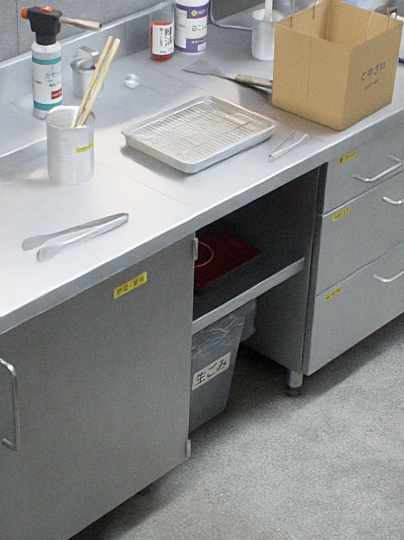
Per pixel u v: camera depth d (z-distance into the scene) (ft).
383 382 12.454
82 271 8.976
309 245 11.203
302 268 11.317
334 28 11.306
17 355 8.836
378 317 12.394
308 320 11.574
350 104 10.706
